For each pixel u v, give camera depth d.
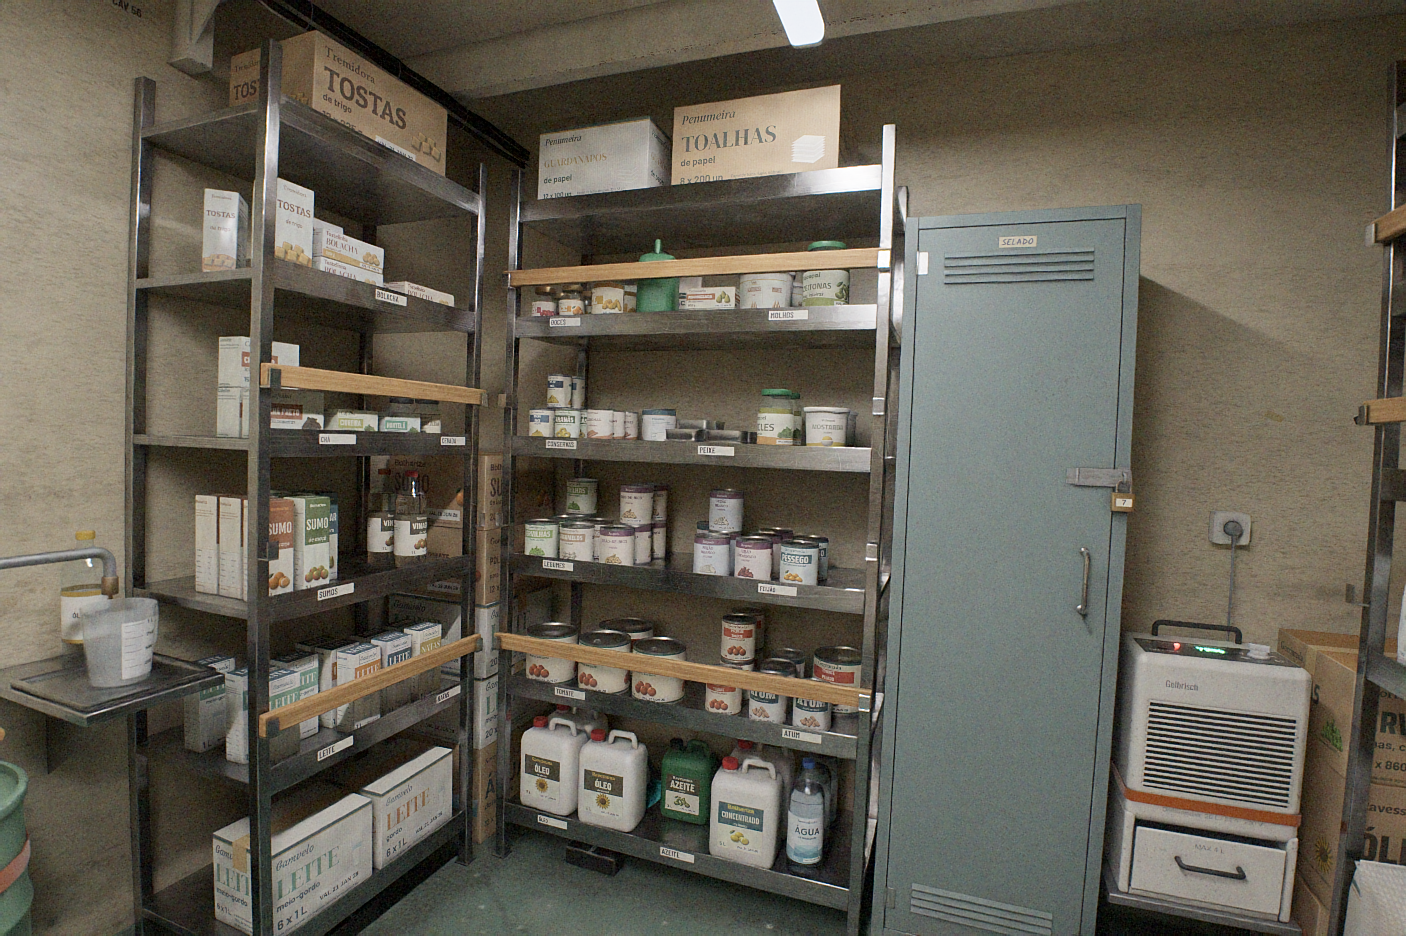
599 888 1.957
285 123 1.389
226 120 1.404
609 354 2.424
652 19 1.790
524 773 2.098
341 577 1.734
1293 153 1.720
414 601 2.208
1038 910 1.562
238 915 1.503
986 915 1.602
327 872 1.598
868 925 1.835
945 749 1.630
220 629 1.759
